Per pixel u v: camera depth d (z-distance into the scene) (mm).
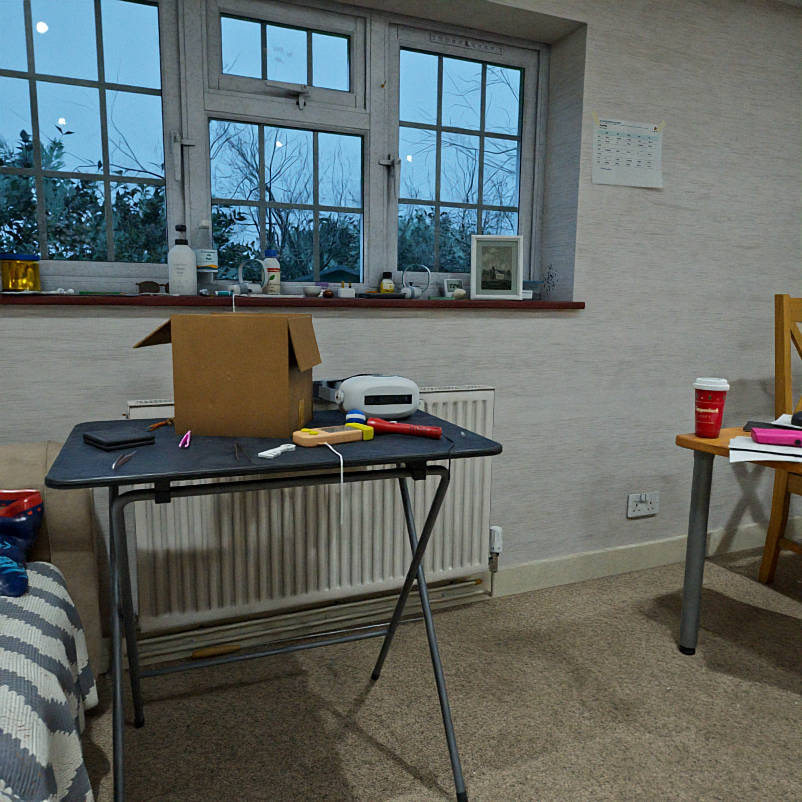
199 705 1641
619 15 2135
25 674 967
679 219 2358
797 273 2639
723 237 2454
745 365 2598
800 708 1661
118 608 1265
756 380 2635
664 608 2195
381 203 2107
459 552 2065
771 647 1955
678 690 1731
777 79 2446
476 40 2167
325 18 1967
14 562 1247
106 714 1601
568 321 2231
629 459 2430
